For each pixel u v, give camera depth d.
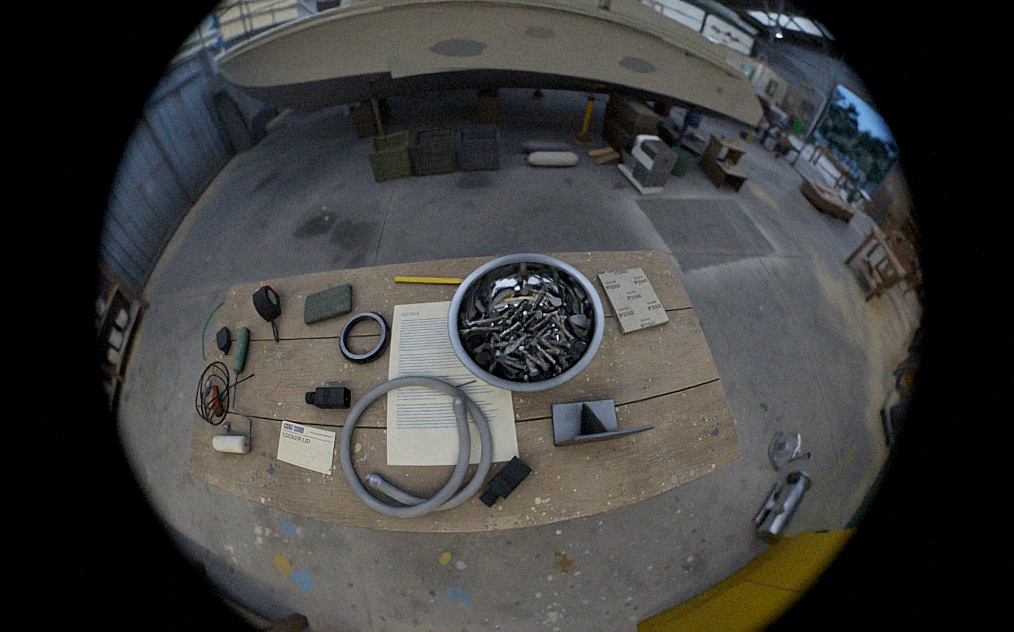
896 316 1.795
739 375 1.382
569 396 0.450
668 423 0.421
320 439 0.376
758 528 0.840
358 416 0.400
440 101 3.433
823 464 0.953
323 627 0.521
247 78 1.555
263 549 0.700
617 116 2.467
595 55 1.751
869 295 1.800
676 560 0.837
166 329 1.279
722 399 0.441
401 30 1.416
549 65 1.866
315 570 0.724
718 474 1.069
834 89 4.181
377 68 1.731
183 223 2.091
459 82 2.393
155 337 1.212
